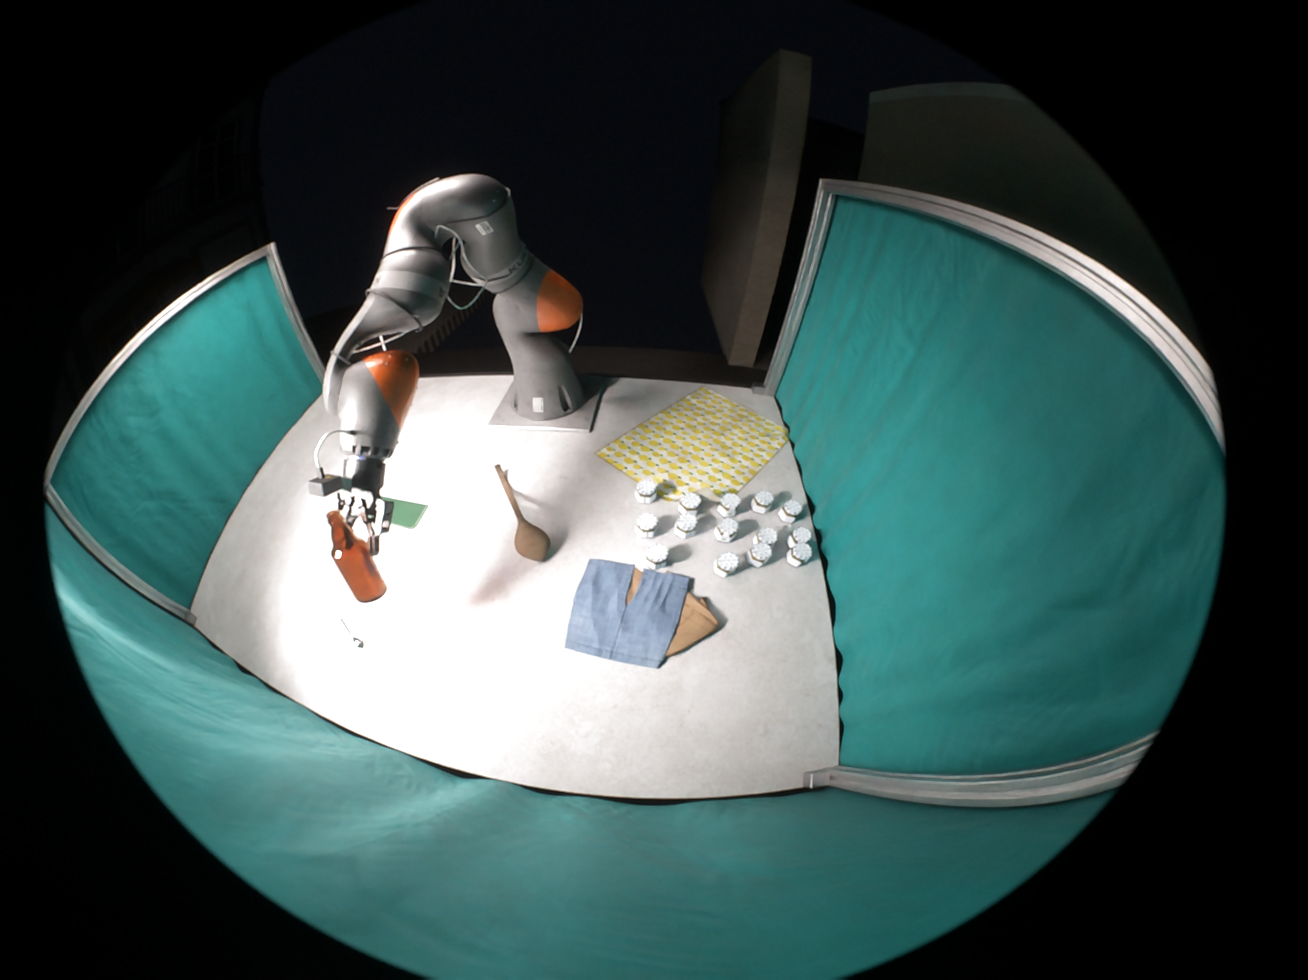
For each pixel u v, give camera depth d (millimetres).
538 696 580
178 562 491
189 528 564
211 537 669
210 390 607
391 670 573
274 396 944
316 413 1129
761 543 761
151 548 370
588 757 504
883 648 504
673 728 548
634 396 1169
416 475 916
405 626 644
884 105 603
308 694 486
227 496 753
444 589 711
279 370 940
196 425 573
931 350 423
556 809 366
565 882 142
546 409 1036
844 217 595
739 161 1899
